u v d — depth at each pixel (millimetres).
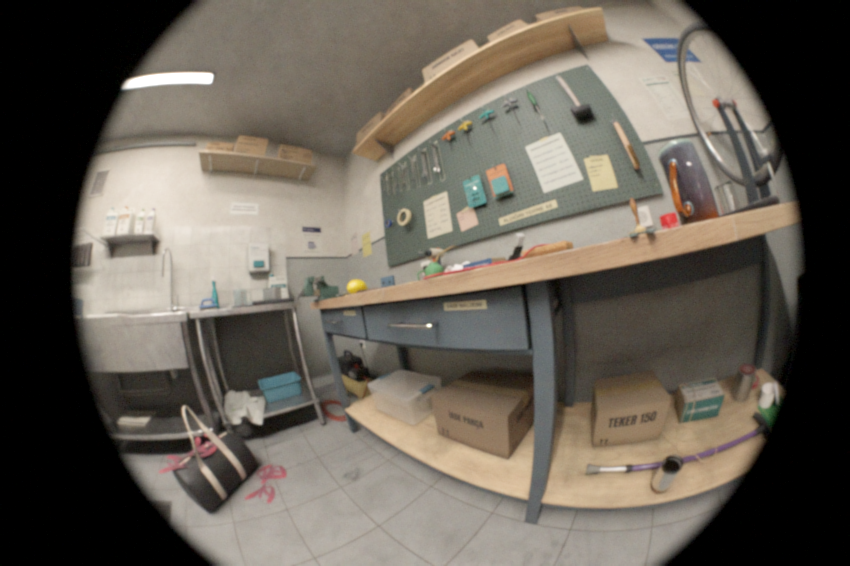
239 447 457
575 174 731
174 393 493
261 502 285
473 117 1031
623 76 437
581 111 605
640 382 456
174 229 710
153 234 475
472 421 632
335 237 2023
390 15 601
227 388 893
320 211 1911
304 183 1776
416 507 469
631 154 511
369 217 1773
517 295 372
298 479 527
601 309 718
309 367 1575
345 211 2096
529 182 878
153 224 483
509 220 960
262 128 1212
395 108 1186
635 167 523
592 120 622
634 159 504
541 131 798
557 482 349
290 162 1420
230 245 1165
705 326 355
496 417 566
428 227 1294
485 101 990
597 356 719
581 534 171
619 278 621
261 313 1337
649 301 569
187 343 518
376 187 1700
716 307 316
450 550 251
